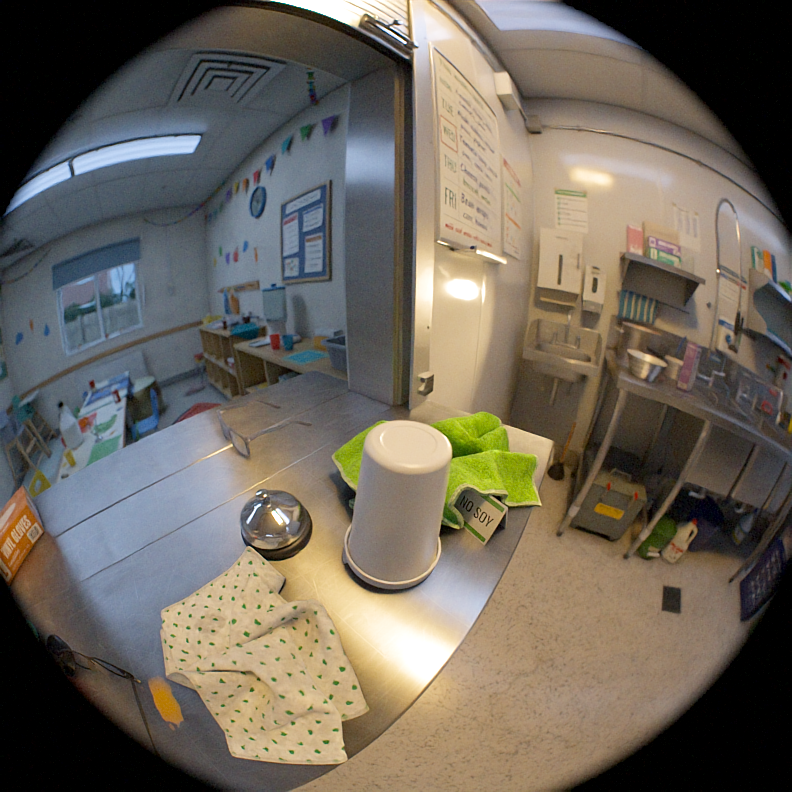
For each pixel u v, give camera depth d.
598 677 0.387
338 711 0.095
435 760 0.238
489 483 0.276
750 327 0.433
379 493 0.172
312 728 0.074
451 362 0.736
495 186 0.676
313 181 1.330
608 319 1.204
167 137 0.756
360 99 0.311
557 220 1.169
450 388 0.778
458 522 0.270
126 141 0.483
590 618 0.674
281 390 0.626
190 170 1.494
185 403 2.549
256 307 2.269
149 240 2.161
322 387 0.643
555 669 0.512
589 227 1.064
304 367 1.257
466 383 0.877
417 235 0.401
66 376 1.611
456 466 0.288
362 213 0.433
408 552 0.188
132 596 0.131
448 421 0.366
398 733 0.369
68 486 0.216
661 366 0.687
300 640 0.152
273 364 1.573
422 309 0.473
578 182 0.967
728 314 0.583
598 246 1.079
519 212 0.959
